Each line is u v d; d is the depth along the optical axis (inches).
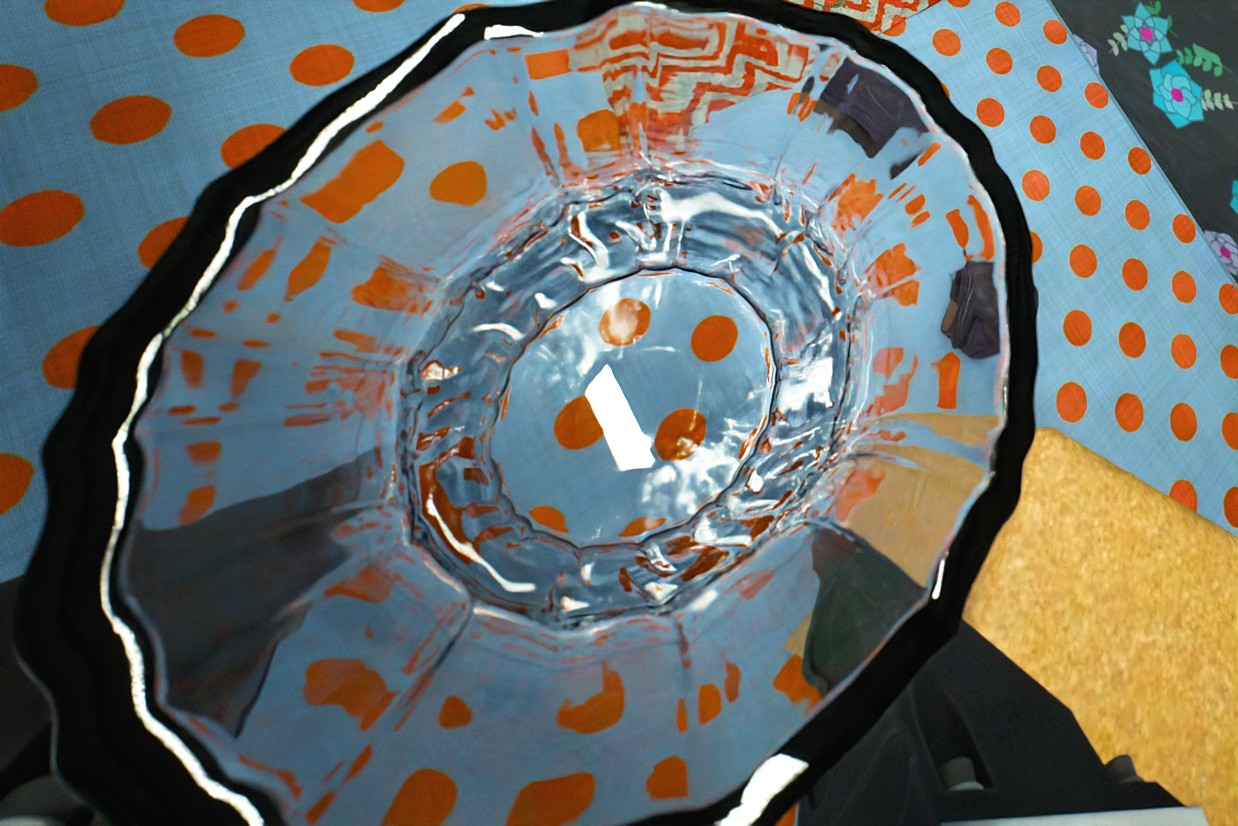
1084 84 24.30
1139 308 21.32
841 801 3.82
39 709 2.41
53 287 11.88
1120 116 24.40
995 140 21.65
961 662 4.38
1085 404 19.20
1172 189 24.00
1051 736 4.05
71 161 12.62
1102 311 20.70
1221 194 22.57
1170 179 24.03
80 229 12.31
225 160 13.54
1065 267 20.80
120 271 12.30
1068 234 21.34
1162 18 21.80
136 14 13.90
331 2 15.45
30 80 12.84
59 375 11.49
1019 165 21.64
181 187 13.11
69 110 12.89
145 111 13.34
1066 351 19.63
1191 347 21.54
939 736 3.89
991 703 4.13
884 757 3.74
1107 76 24.53
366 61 15.27
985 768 3.66
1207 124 21.97
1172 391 20.58
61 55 13.16
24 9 13.21
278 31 14.80
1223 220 22.90
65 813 2.20
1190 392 20.84
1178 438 20.00
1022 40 23.91
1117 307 20.99
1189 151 22.93
